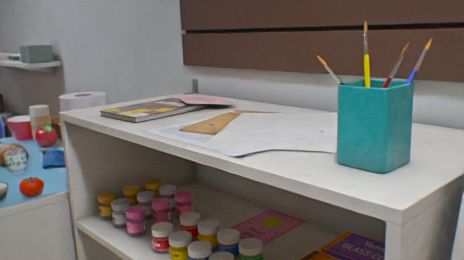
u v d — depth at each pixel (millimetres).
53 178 1279
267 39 1075
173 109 1010
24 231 1112
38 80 2289
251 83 1167
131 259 954
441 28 792
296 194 1107
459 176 562
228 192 1302
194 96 1275
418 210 493
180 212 1127
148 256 957
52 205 1151
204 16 1228
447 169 584
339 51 934
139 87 1579
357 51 904
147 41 1489
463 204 520
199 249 867
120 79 1667
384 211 482
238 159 662
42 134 1599
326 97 1001
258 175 617
